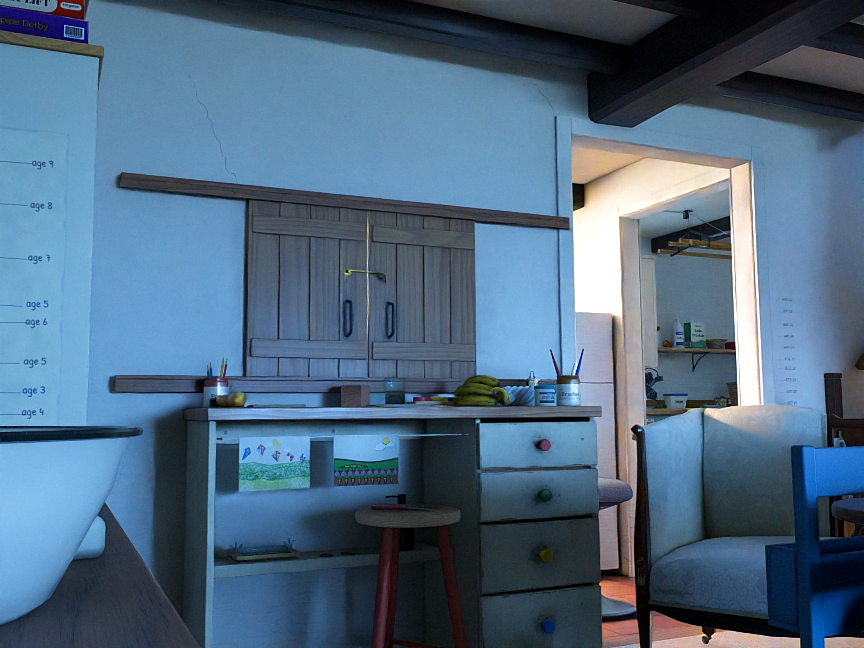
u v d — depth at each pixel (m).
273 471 2.389
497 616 2.560
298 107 2.921
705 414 3.250
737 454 3.129
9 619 0.333
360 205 2.926
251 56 2.870
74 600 0.377
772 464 3.048
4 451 0.298
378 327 2.931
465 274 3.088
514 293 3.198
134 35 2.720
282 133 2.889
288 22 2.935
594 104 3.378
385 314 2.946
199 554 2.356
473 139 3.189
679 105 3.613
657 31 3.028
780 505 3.014
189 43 2.789
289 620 2.744
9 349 1.457
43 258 1.493
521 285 3.214
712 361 6.914
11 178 1.484
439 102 3.145
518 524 2.618
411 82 3.106
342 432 2.833
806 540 1.465
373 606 2.861
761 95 3.486
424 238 3.024
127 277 2.641
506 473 2.618
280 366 2.780
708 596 2.576
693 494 3.001
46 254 1.495
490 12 2.929
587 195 5.108
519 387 2.888
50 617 0.346
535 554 2.632
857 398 3.877
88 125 1.544
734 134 3.724
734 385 6.516
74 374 1.496
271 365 2.768
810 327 3.800
